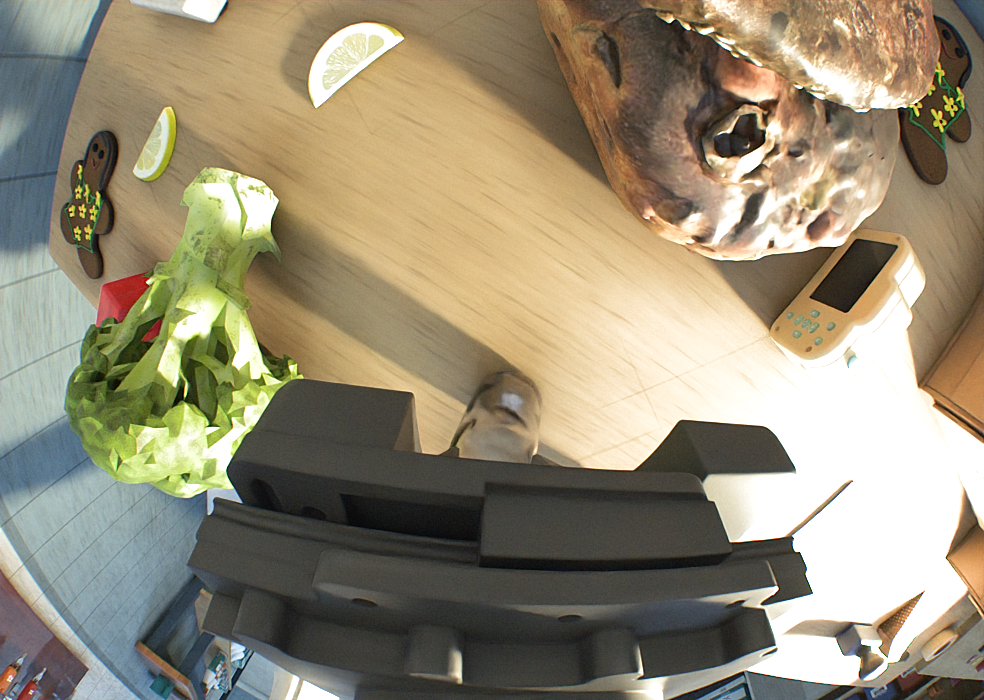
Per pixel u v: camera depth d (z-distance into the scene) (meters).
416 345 0.224
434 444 0.249
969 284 0.166
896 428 0.214
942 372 0.181
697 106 0.091
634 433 0.233
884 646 0.295
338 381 0.239
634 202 0.127
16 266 0.204
